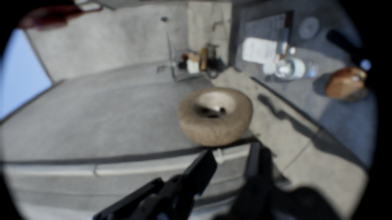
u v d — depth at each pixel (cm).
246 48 60.7
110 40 455.2
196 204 88.9
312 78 28.9
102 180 104.6
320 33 22.7
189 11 402.1
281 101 97.0
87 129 171.0
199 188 8.0
